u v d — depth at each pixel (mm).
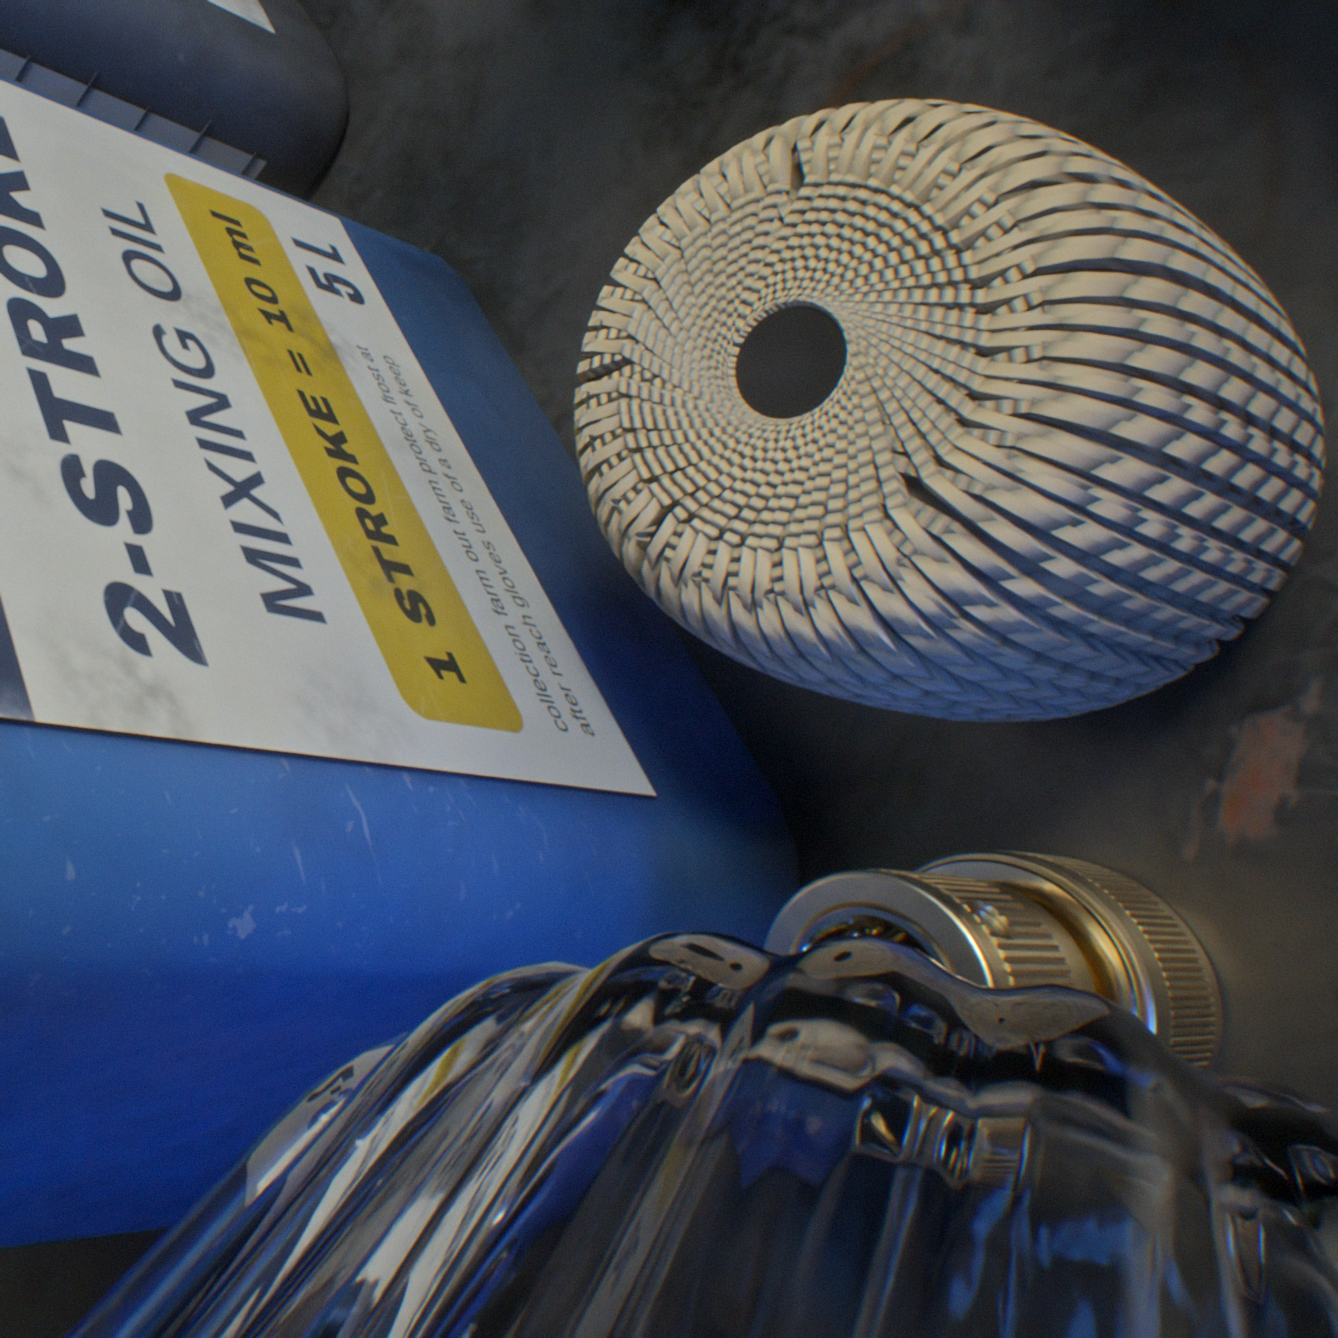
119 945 161
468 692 208
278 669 187
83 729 161
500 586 234
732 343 192
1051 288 164
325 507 219
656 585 198
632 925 212
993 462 165
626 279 206
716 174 199
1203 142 221
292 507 214
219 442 214
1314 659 199
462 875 190
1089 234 167
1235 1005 199
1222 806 204
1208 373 167
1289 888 197
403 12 358
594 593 253
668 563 193
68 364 205
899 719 239
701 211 199
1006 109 244
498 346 302
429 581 223
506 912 196
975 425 167
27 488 182
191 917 166
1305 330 207
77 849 156
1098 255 165
